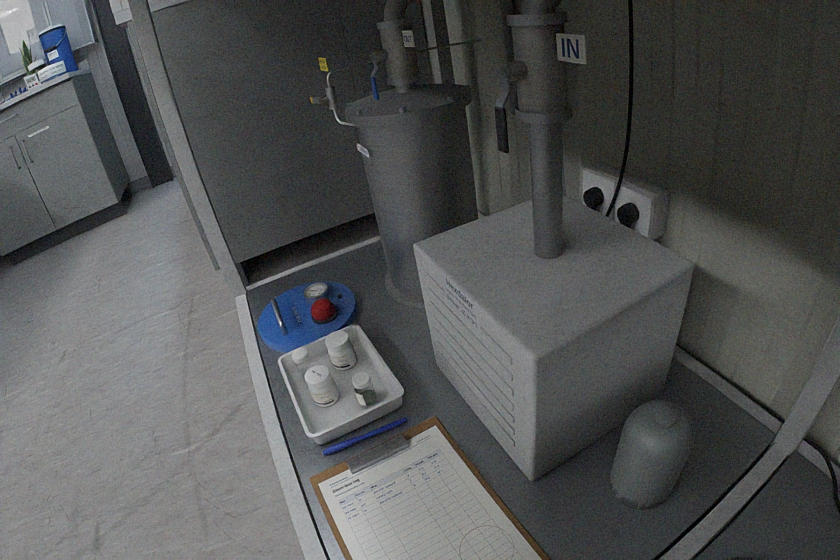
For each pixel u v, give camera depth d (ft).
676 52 1.972
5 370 3.876
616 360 1.772
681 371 2.329
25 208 6.306
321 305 3.098
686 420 1.551
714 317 2.384
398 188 2.758
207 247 4.204
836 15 1.158
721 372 2.443
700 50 1.838
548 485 1.926
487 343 1.809
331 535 1.845
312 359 2.870
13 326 4.710
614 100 2.517
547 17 1.364
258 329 3.157
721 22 1.661
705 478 1.755
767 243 1.897
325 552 1.816
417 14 4.124
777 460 1.722
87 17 6.431
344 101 4.217
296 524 1.924
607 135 2.695
